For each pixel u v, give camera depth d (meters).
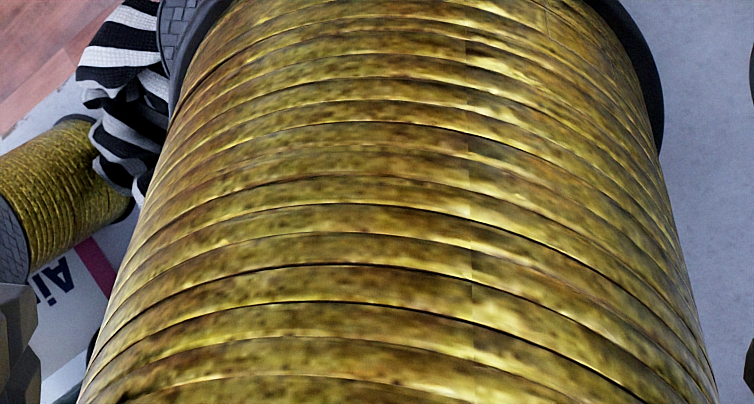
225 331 0.101
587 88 0.133
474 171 0.113
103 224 0.667
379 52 0.133
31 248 0.611
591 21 0.149
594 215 0.113
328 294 0.100
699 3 0.411
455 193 0.110
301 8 0.149
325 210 0.110
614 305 0.103
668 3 0.418
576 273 0.104
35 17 2.091
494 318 0.096
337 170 0.115
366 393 0.089
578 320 0.099
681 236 0.445
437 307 0.097
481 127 0.119
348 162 0.116
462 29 0.135
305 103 0.128
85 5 1.980
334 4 0.146
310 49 0.138
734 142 0.418
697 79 0.420
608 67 0.143
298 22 0.146
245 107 0.135
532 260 0.103
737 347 0.444
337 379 0.091
